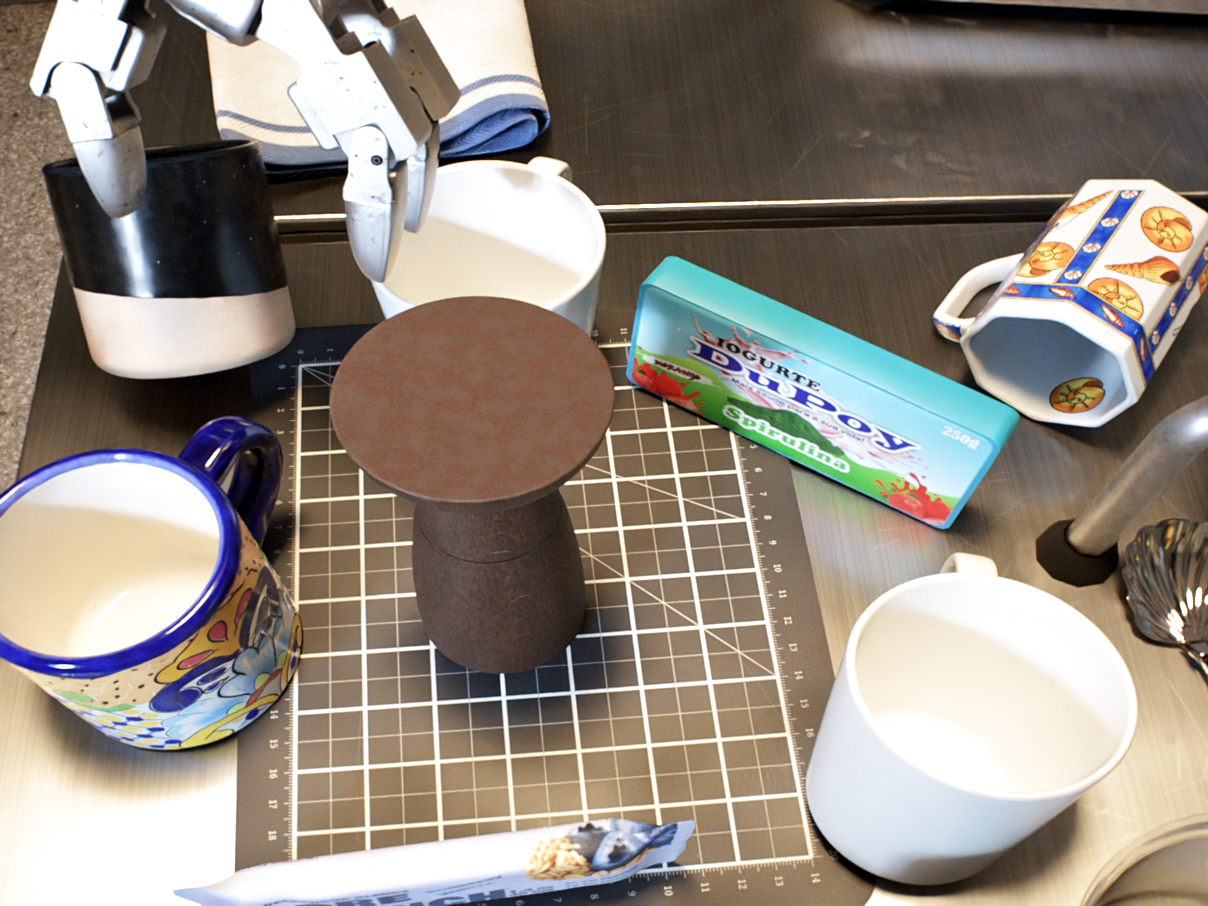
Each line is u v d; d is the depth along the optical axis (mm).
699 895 479
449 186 548
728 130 691
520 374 397
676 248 647
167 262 525
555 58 720
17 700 520
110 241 522
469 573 453
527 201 556
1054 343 610
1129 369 538
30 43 2050
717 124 694
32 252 1819
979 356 587
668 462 578
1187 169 680
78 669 426
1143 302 545
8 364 1717
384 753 507
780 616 539
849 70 717
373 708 516
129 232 520
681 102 702
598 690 521
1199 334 622
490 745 509
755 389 550
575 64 718
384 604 540
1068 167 679
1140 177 676
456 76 675
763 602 542
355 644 531
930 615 463
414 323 407
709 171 675
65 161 557
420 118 417
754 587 546
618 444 582
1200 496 574
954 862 444
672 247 648
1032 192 670
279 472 519
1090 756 434
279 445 510
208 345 541
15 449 1646
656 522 562
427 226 560
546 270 586
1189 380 607
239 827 491
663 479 573
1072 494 574
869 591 549
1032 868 487
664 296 531
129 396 599
